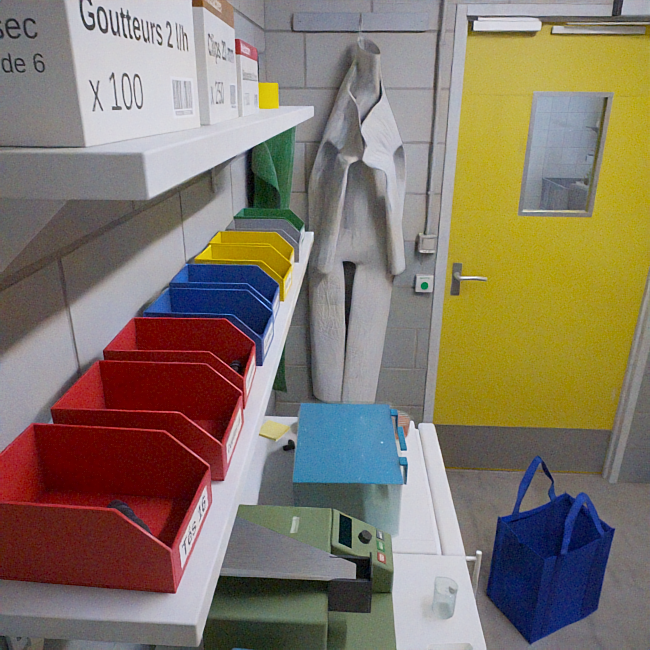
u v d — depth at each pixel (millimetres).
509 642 1984
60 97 290
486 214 2408
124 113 340
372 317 2449
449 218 2394
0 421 565
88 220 744
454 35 2110
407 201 2349
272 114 810
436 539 1298
